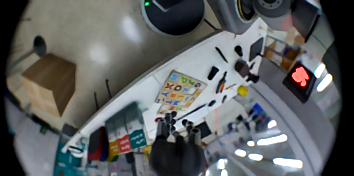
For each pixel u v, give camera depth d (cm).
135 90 39.7
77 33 50.4
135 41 84.2
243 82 71.1
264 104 84.9
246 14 17.8
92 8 43.0
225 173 519.9
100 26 58.9
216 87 59.5
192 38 101.4
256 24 31.5
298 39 48.7
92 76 88.9
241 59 48.2
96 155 35.4
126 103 43.2
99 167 184.2
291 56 57.2
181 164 10.1
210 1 17.8
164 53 105.2
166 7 45.4
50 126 94.0
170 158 10.9
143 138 34.3
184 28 67.9
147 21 56.0
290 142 40.4
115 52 83.6
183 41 101.2
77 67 72.2
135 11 63.0
